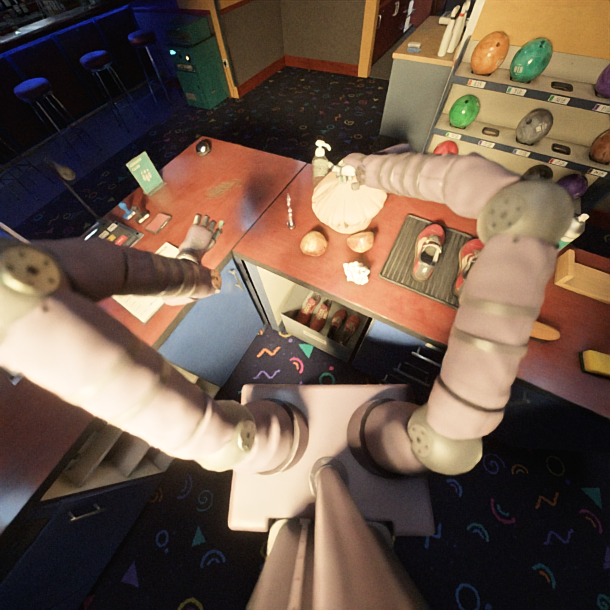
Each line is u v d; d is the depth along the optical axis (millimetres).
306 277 899
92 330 232
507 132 1851
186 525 1272
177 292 437
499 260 291
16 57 2559
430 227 918
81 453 856
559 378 688
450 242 938
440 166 370
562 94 1436
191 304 902
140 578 1173
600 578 1081
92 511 879
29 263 198
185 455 329
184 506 1313
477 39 1605
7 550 631
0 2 3387
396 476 498
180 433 307
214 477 1374
